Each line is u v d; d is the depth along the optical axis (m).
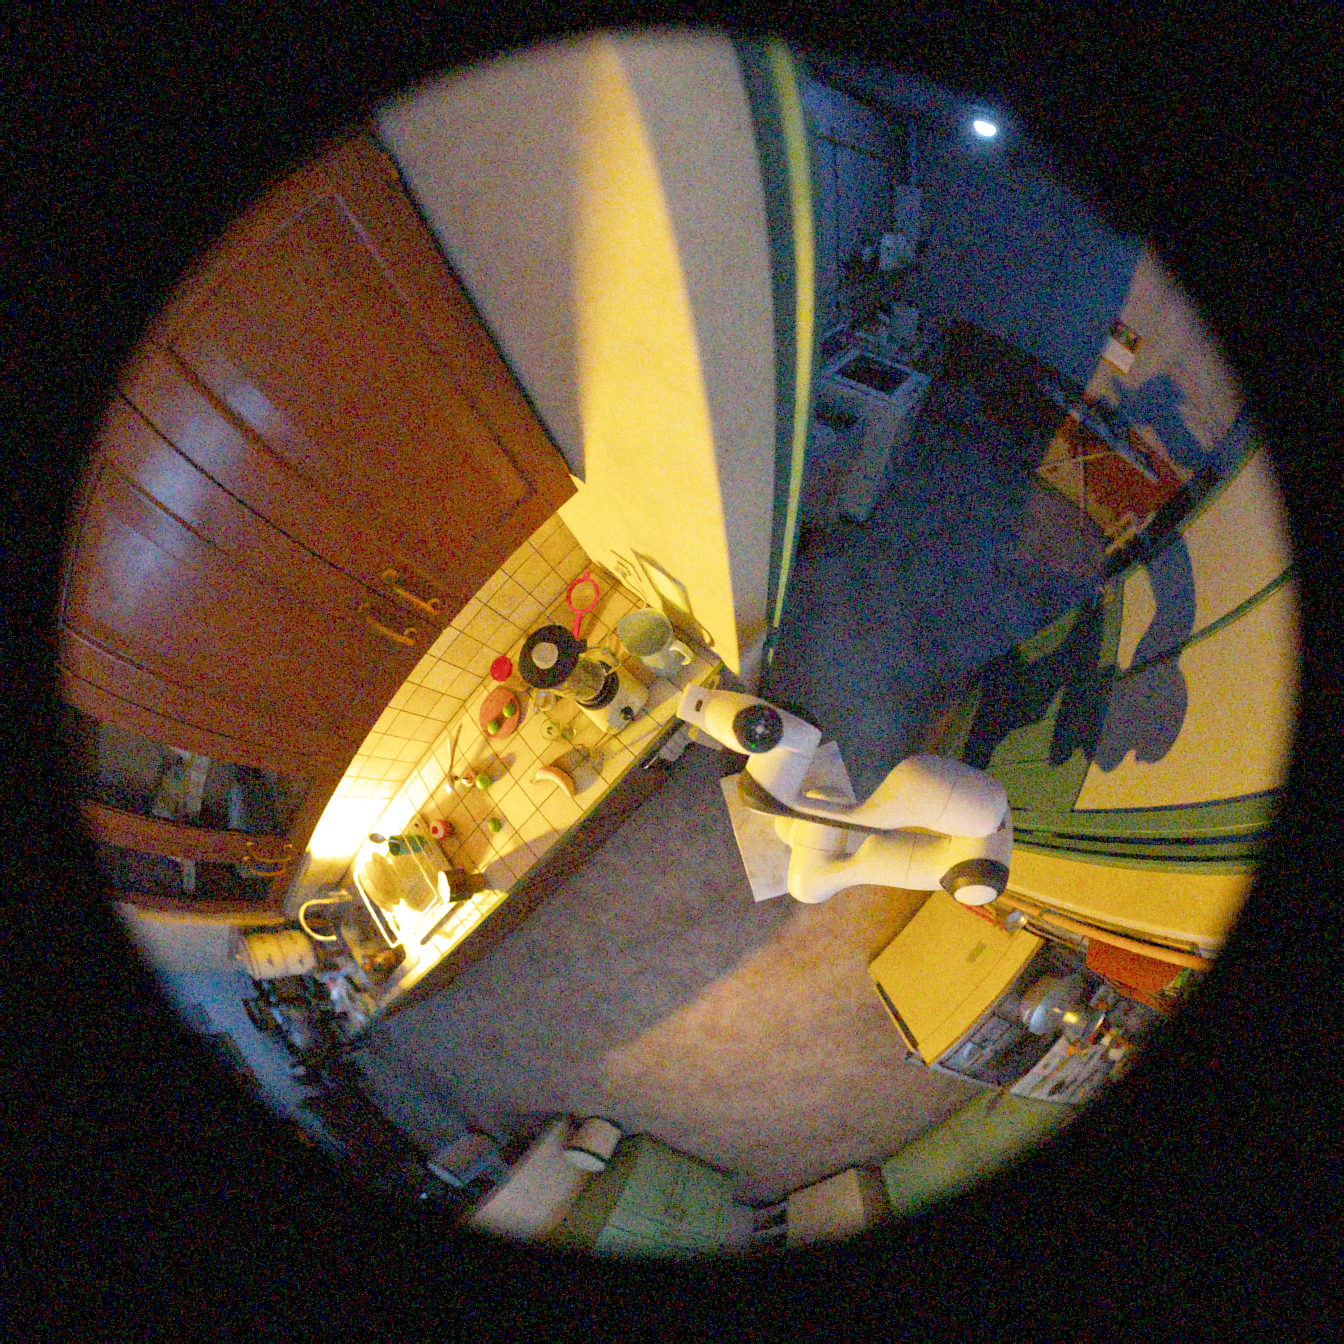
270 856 0.354
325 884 0.858
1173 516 0.815
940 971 0.764
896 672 1.703
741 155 0.079
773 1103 0.867
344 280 0.126
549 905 1.597
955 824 0.359
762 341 0.229
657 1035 1.206
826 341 1.358
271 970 0.392
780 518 0.461
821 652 1.828
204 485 0.126
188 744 0.178
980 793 0.351
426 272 0.185
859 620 1.845
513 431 0.420
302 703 0.360
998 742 1.007
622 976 1.386
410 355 0.249
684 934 1.439
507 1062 1.151
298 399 0.178
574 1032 1.253
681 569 0.608
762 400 0.285
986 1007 0.446
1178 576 0.305
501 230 0.147
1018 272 0.766
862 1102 0.729
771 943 1.344
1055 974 0.346
